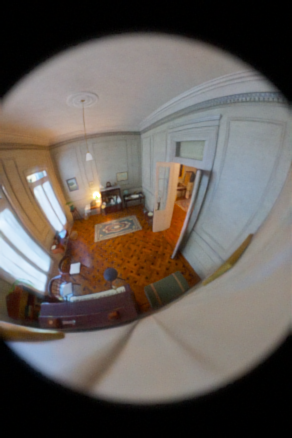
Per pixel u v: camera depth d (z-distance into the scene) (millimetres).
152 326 325
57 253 2086
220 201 1329
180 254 2775
